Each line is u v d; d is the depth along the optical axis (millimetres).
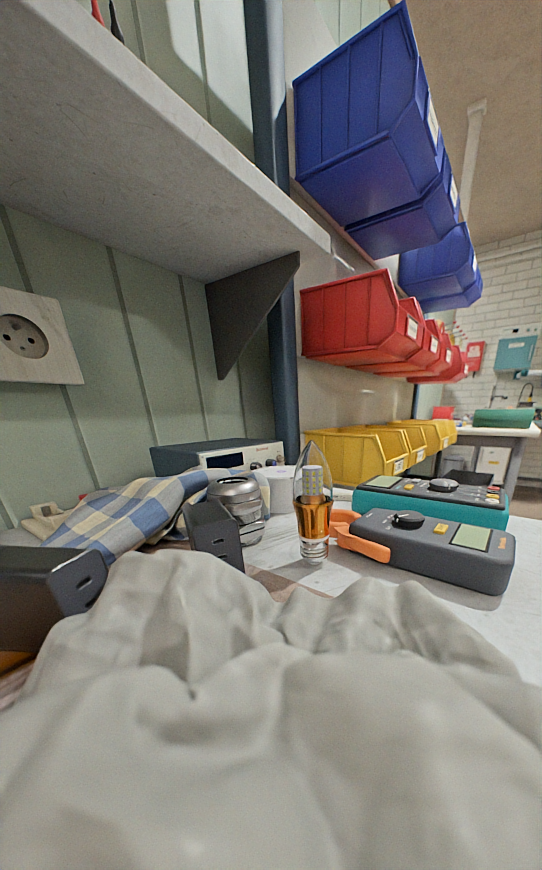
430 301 940
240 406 579
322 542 236
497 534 234
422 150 409
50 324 304
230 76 434
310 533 229
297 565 252
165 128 205
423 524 255
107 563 226
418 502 317
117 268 369
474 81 1423
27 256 304
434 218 543
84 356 360
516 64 1354
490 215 2414
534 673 148
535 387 3008
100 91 181
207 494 270
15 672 149
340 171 423
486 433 1169
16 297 281
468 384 3317
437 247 753
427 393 1717
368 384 836
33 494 347
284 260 378
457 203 546
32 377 301
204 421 519
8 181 252
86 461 385
